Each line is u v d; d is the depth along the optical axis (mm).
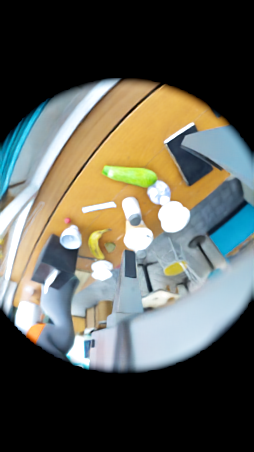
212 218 1871
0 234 383
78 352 3424
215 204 1694
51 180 703
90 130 565
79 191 413
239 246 1466
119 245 604
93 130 567
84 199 434
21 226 848
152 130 316
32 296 943
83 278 733
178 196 469
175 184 435
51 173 676
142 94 466
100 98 458
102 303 3359
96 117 526
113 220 507
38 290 859
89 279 783
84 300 3394
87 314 3821
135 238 416
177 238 2061
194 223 1889
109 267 692
